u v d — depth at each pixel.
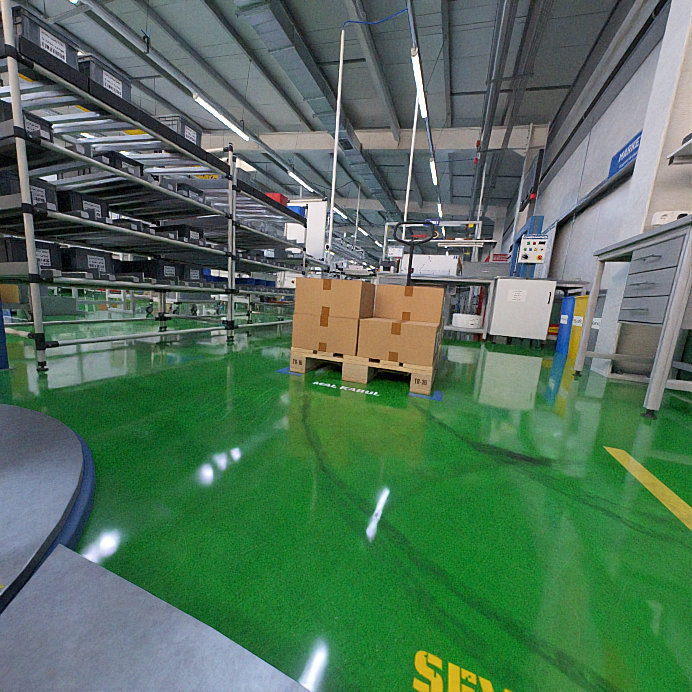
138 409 1.082
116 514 0.590
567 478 0.837
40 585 0.389
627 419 1.362
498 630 0.430
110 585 0.395
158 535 0.548
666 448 1.084
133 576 0.469
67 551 0.439
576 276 4.543
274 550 0.534
